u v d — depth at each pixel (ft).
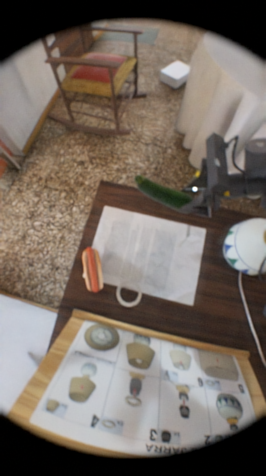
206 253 1.916
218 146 1.158
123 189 2.103
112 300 1.819
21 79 4.299
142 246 1.942
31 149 5.538
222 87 3.078
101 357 1.374
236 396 1.218
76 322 1.666
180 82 5.999
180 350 1.587
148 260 1.906
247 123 3.217
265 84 2.885
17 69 4.009
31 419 0.848
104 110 5.854
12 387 1.307
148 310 1.792
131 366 1.352
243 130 3.405
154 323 1.762
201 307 1.790
